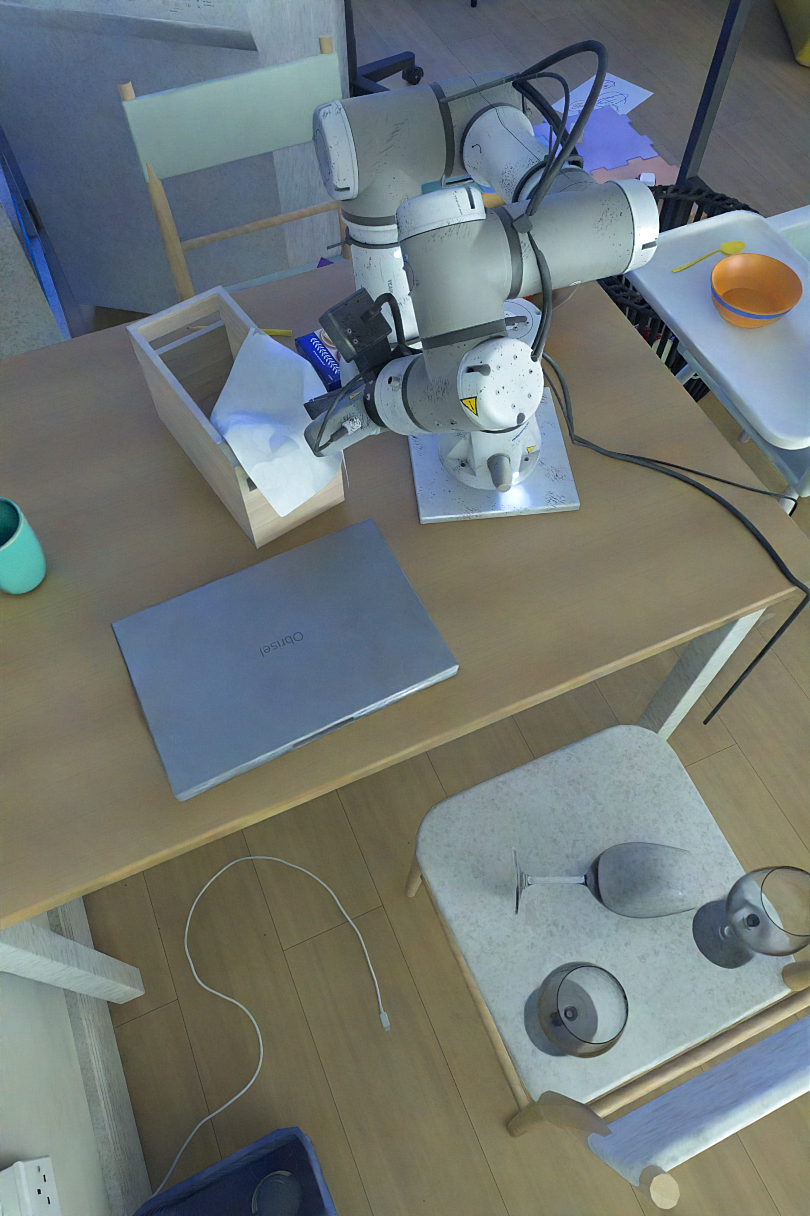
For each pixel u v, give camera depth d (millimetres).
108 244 2001
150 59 1595
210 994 1430
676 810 1131
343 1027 1404
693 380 1891
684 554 993
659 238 1249
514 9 3064
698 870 1091
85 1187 1105
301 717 865
